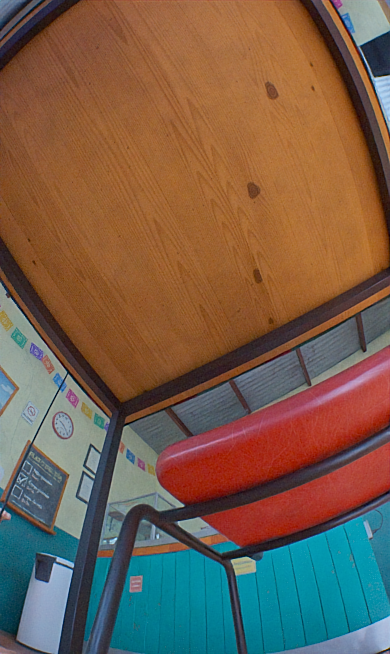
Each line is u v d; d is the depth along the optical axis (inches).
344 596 28.39
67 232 16.02
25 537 62.33
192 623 37.10
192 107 12.61
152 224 15.98
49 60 10.37
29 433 86.58
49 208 15.17
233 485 10.24
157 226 16.05
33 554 60.97
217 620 35.91
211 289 18.08
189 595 43.05
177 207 15.50
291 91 11.83
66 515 82.56
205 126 13.17
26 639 29.06
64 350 18.93
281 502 11.34
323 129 12.82
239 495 9.99
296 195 14.99
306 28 9.47
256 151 13.81
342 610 26.45
